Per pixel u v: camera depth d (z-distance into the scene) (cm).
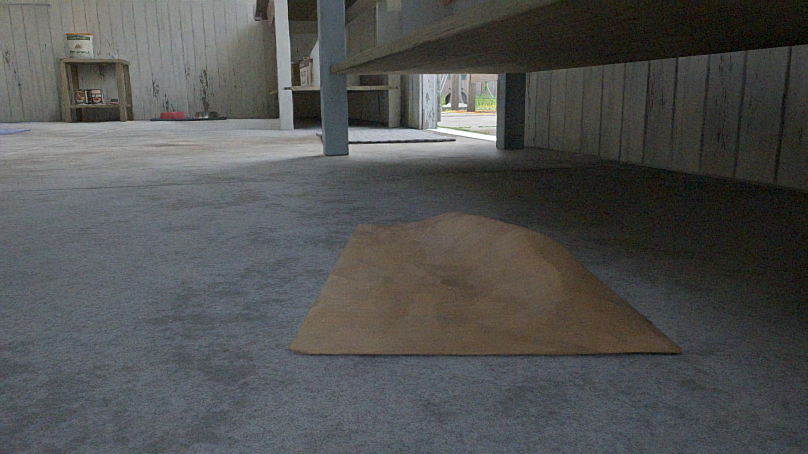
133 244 61.2
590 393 29.4
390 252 56.3
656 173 111.7
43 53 439.6
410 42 76.8
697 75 105.7
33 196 93.3
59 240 63.4
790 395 29.1
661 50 86.7
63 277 50.0
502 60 104.9
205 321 39.6
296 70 373.3
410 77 290.3
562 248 46.4
